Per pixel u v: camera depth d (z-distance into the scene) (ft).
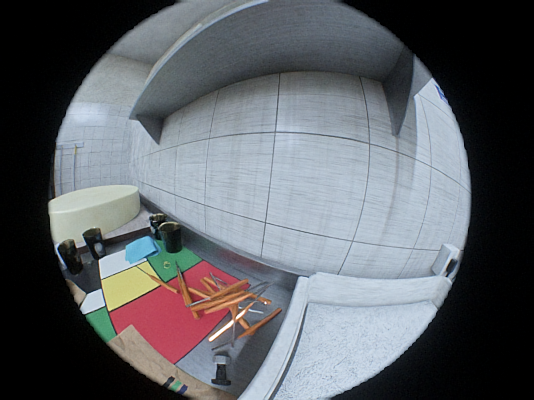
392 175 0.499
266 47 0.415
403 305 0.195
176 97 0.955
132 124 3.387
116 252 0.617
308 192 0.773
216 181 1.081
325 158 0.696
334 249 0.733
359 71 0.381
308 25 0.177
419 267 0.344
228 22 0.190
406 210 0.459
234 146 0.957
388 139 0.470
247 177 0.944
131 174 3.104
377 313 0.254
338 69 0.462
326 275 0.471
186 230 1.204
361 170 0.603
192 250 1.109
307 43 0.321
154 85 0.607
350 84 0.495
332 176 0.693
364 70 0.346
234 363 0.217
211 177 1.103
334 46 0.272
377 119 0.478
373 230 0.598
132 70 1.833
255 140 0.876
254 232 0.983
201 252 1.114
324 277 0.473
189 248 1.129
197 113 1.113
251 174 0.926
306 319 0.369
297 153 0.767
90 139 1.594
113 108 2.182
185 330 0.337
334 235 0.726
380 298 0.318
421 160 0.342
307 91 0.650
